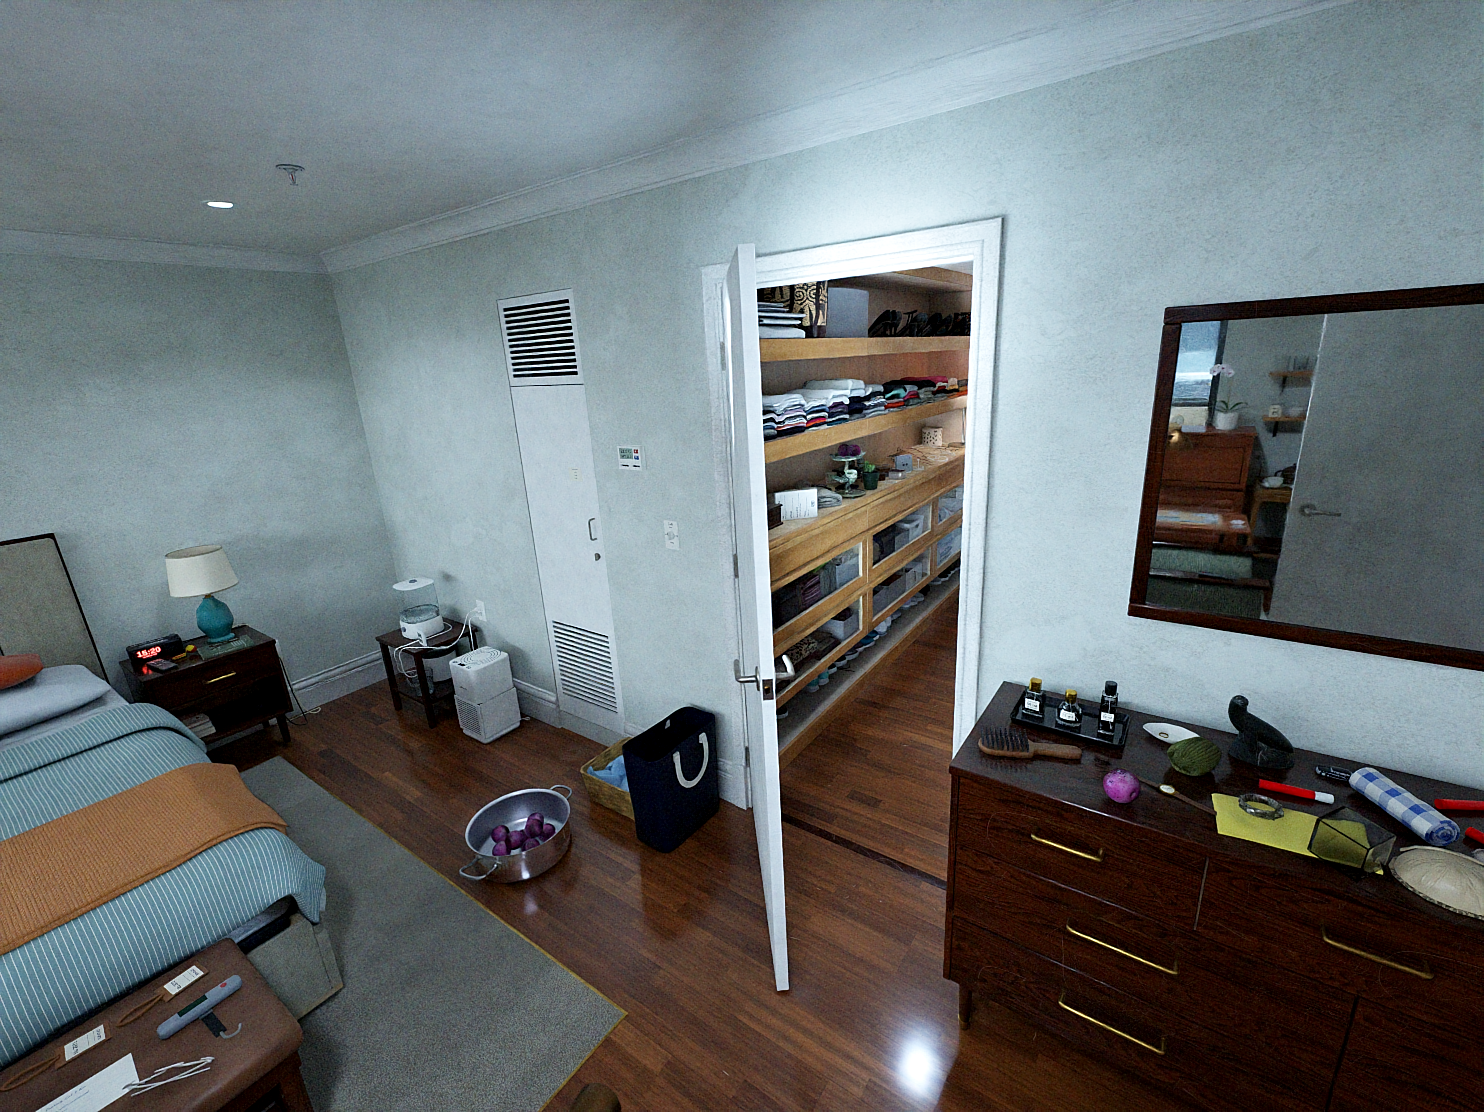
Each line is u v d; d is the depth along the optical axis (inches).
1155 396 58.58
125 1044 54.63
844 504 124.64
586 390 102.79
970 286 168.76
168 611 124.20
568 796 105.04
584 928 85.10
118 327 113.87
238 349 128.03
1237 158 52.11
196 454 124.73
